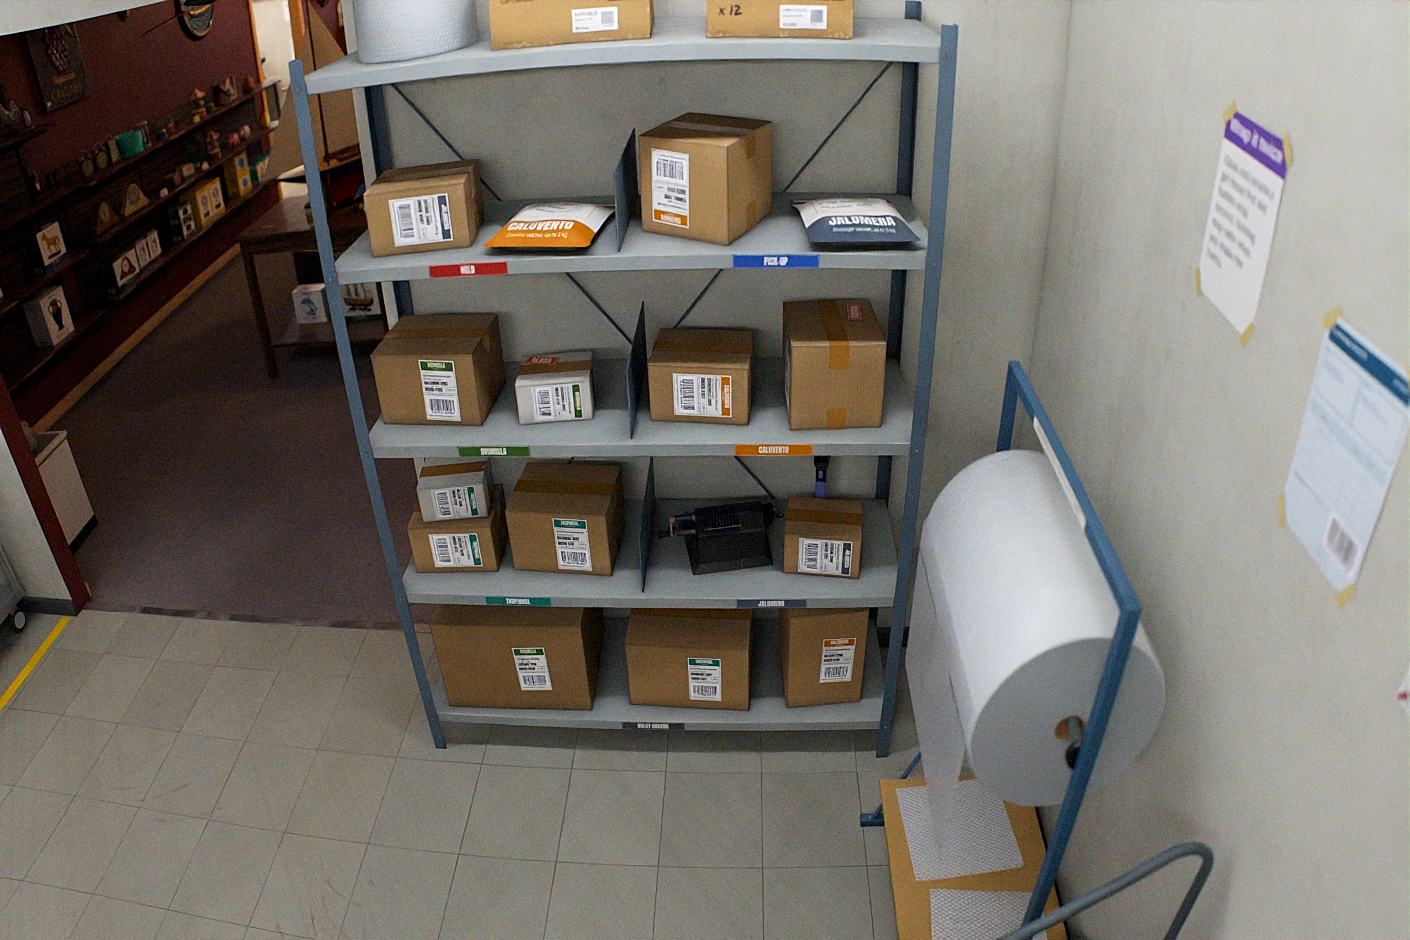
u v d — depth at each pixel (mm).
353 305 4700
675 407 2147
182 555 3384
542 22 1691
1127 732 1400
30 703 2663
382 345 2140
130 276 4810
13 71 3904
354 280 1900
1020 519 1547
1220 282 1356
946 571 1631
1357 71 941
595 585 2357
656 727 2548
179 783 2445
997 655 1376
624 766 2585
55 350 4082
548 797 2491
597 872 2292
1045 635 1326
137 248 4927
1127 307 1766
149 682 2788
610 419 2185
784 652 2565
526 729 2697
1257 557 1252
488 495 2384
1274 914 1128
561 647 2453
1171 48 1474
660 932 2149
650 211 1957
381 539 2242
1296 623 1133
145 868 2185
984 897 1972
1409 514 885
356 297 4678
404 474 3855
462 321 2234
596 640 2685
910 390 2513
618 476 2445
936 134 1722
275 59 9529
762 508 2394
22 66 3964
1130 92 1680
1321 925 1009
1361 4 918
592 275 2368
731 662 2476
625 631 2842
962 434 2577
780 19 1673
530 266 1884
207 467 3939
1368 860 925
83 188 4272
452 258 1903
